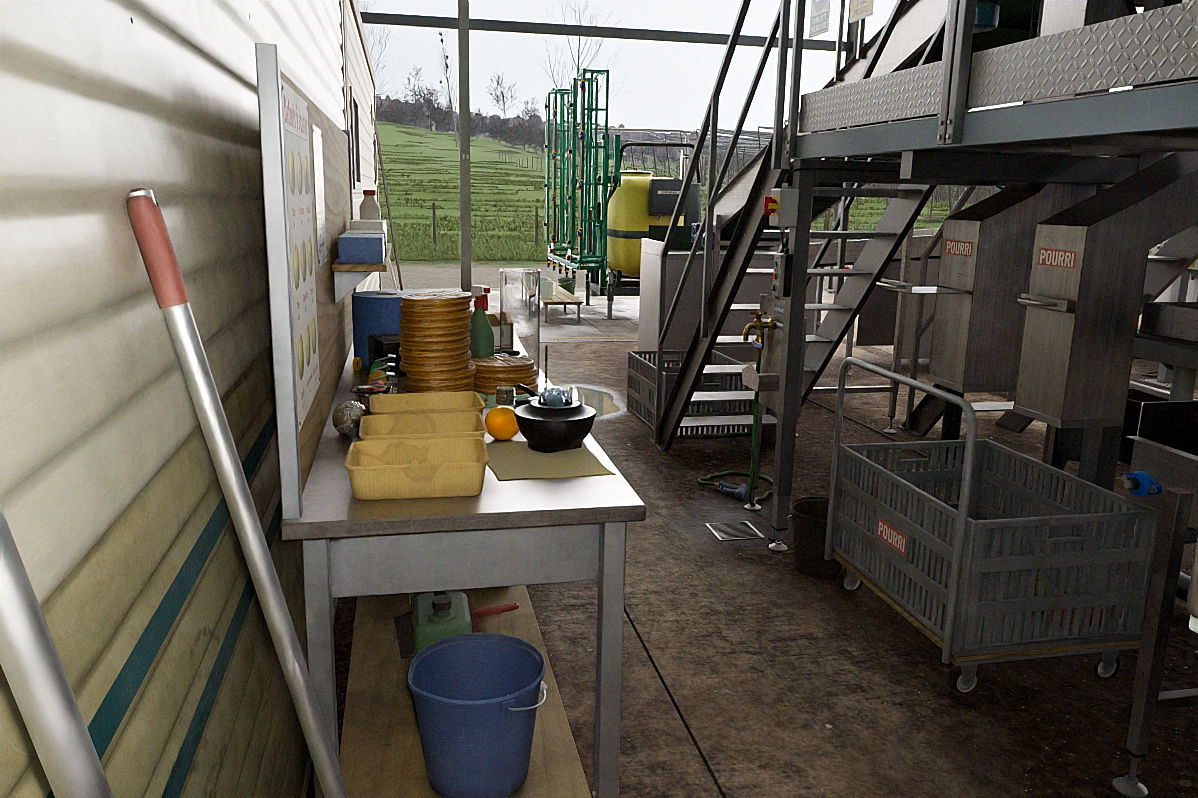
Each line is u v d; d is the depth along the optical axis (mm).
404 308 2234
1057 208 2929
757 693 2643
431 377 2229
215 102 1307
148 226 894
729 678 2722
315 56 2893
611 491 1613
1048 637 2631
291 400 1408
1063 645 2632
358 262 2315
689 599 3251
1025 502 3154
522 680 1951
